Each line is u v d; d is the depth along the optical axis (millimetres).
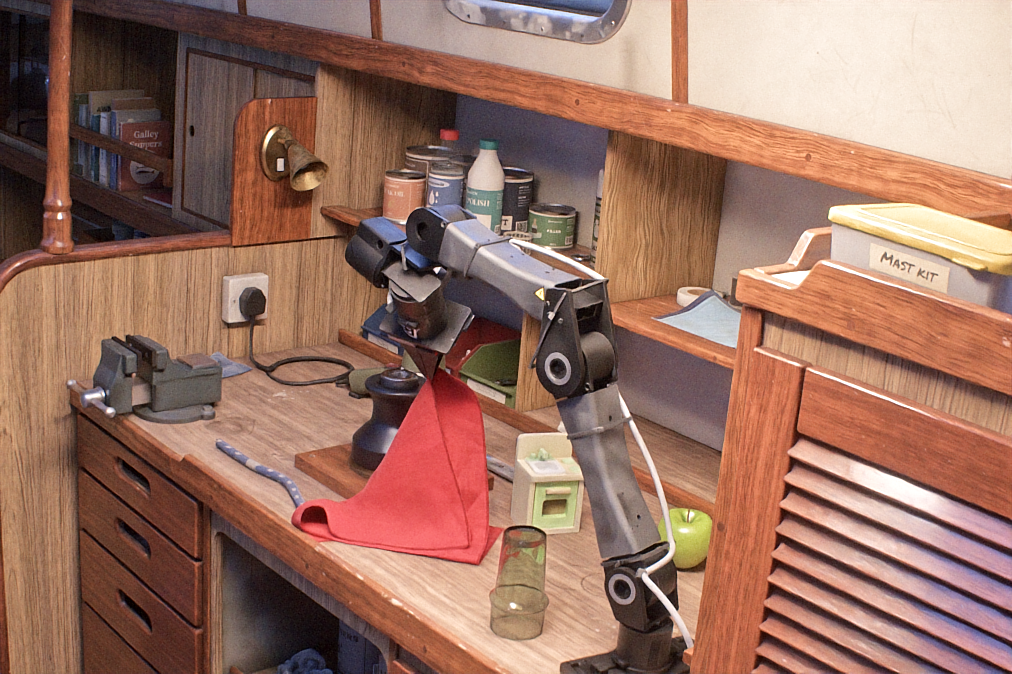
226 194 3074
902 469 1182
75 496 2576
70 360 2494
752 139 1832
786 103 1798
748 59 1826
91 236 3955
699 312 2239
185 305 2617
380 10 2420
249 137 2585
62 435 2525
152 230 3278
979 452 1121
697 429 2486
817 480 1262
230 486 2088
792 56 1768
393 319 1890
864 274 1188
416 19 2351
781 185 2271
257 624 2311
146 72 3858
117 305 2525
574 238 2659
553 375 1659
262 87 2925
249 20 2734
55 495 2548
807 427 1256
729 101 1873
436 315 1837
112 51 3774
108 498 2442
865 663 1247
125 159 3574
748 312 1305
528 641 1758
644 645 1667
